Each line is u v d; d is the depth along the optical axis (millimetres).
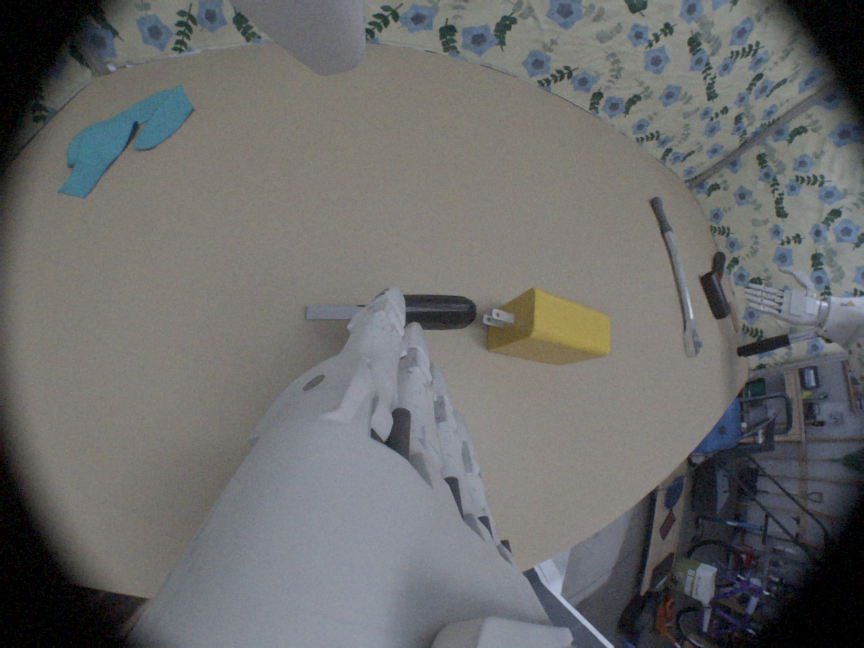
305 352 158
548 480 180
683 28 189
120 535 59
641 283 297
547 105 386
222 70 202
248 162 180
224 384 133
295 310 163
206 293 144
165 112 153
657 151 549
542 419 195
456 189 236
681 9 160
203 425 119
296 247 175
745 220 465
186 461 105
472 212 233
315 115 218
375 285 186
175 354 124
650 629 691
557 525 169
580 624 184
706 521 1163
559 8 234
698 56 228
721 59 209
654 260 332
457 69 336
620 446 212
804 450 906
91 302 97
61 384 69
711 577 617
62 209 89
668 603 708
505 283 220
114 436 83
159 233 137
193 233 149
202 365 131
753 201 421
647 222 365
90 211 106
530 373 203
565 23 260
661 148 533
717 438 771
